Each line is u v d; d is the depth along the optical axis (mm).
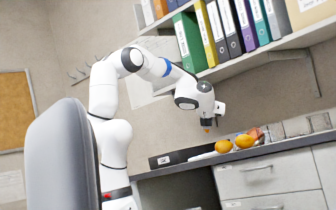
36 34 4191
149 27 2827
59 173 975
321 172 1801
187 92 2364
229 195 2146
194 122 3088
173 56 3163
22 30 4128
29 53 4118
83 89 4008
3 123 3860
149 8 2801
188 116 3122
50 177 1042
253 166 2029
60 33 4176
